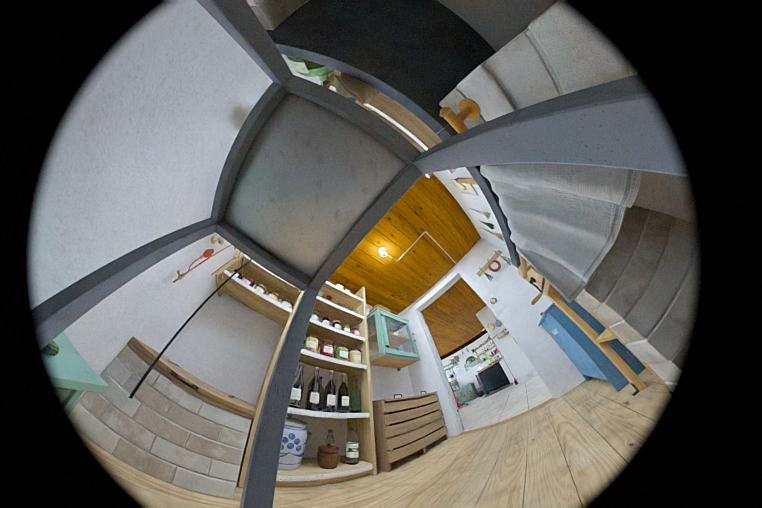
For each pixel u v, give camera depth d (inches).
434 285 77.46
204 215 14.49
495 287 43.96
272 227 11.03
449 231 60.04
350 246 11.10
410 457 12.41
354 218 11.14
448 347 139.25
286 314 36.89
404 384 47.19
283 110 5.64
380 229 59.15
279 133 6.78
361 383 32.29
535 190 4.08
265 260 11.39
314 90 4.45
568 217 2.55
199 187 10.43
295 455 7.50
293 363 6.60
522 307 29.57
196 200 11.12
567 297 3.71
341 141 7.80
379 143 7.99
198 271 18.18
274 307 35.29
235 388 15.98
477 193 33.72
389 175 9.37
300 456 7.84
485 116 4.02
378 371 47.59
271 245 11.95
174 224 8.64
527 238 7.03
